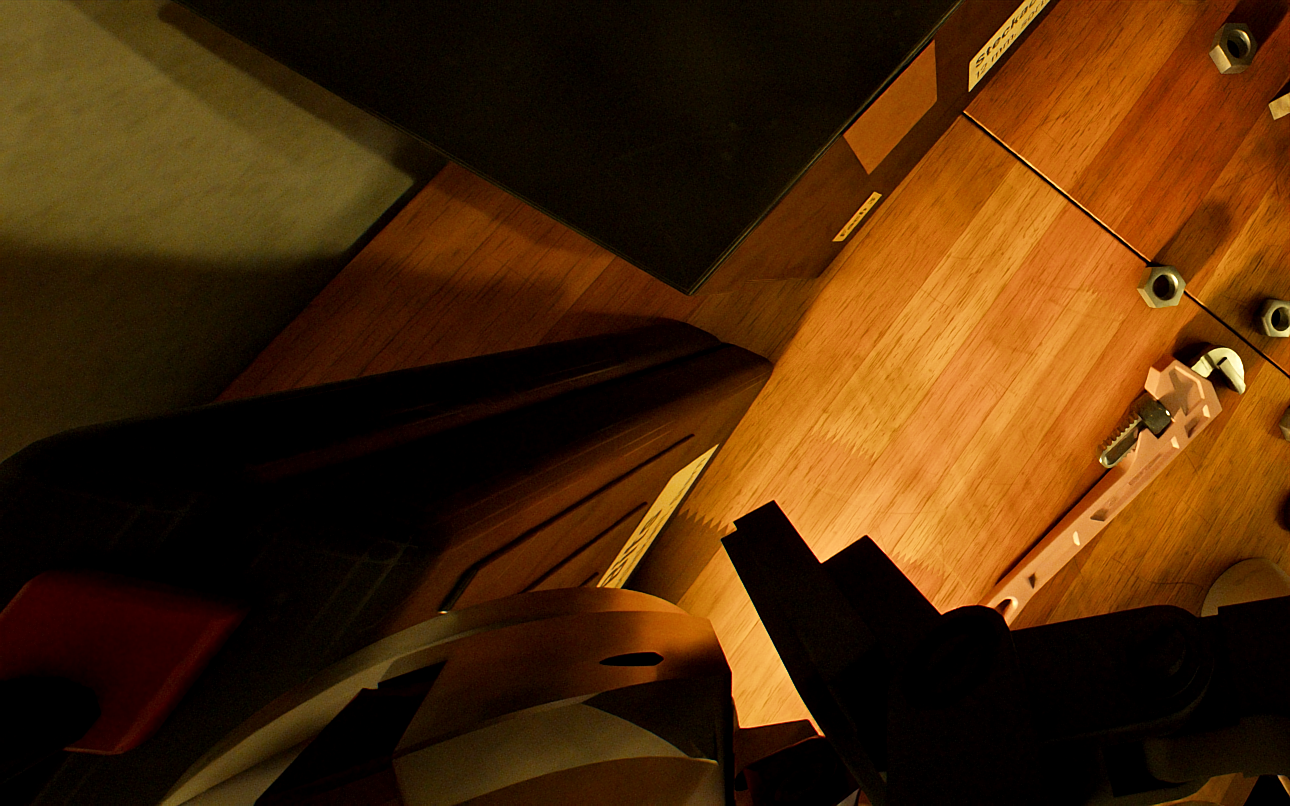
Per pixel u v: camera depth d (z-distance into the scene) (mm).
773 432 295
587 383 178
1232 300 407
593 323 260
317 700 55
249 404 105
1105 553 384
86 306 184
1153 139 368
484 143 138
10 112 146
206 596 89
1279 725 51
